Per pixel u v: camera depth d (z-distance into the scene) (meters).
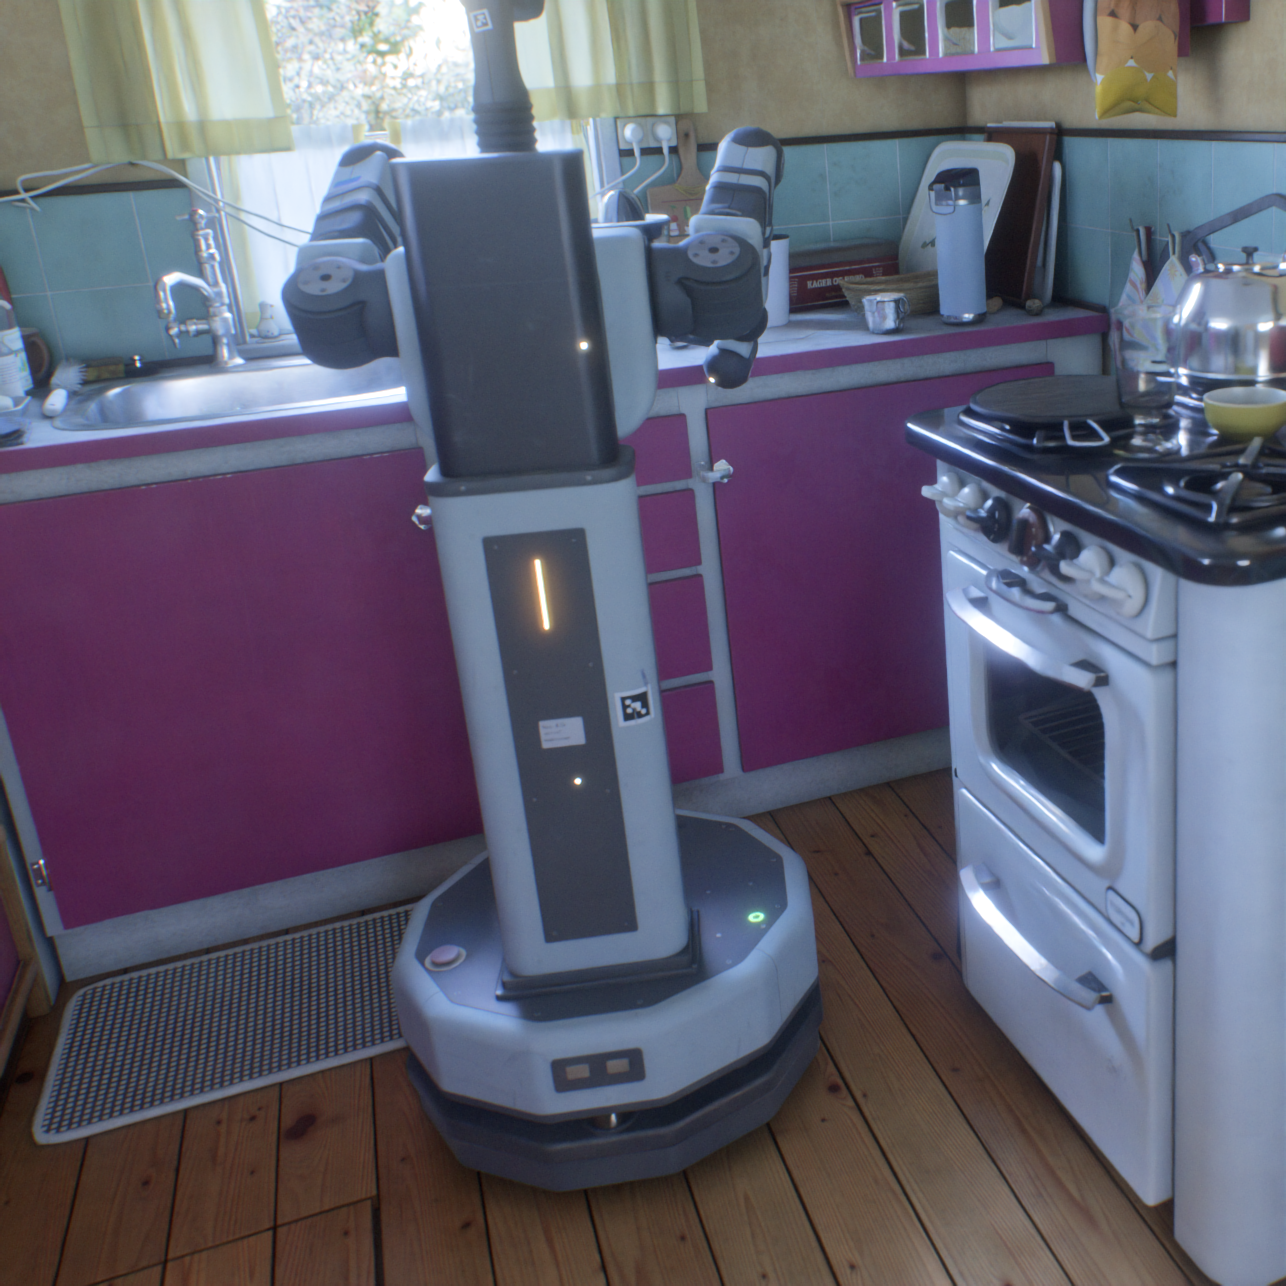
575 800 1.540
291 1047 1.905
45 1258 1.581
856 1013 1.925
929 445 1.625
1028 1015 1.682
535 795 1.531
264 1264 1.557
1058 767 1.704
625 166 2.598
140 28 2.211
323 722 2.091
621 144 2.562
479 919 1.750
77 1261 1.575
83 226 2.291
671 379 2.152
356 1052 1.886
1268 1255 1.420
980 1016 1.905
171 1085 1.841
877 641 2.421
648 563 2.222
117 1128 1.781
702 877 1.817
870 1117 1.730
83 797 1.989
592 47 2.445
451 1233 1.586
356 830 2.154
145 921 2.112
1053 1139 1.678
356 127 2.421
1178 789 1.326
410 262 1.369
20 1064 1.913
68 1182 1.694
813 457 2.283
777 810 2.480
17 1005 1.879
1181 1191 1.462
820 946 2.080
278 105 2.299
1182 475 1.357
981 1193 1.603
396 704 2.126
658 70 2.479
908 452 2.347
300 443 1.991
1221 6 1.919
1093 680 1.351
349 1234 1.592
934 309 2.538
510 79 1.487
